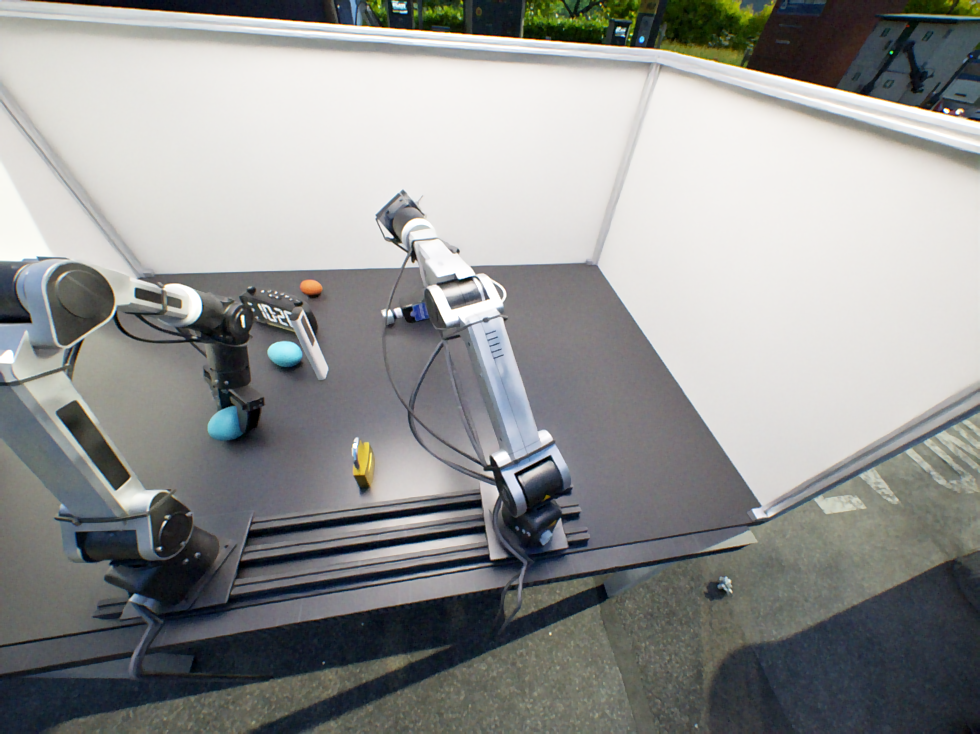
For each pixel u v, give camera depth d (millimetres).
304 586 507
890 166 431
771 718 1027
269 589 490
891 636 1187
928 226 402
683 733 994
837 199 489
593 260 1192
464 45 737
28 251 726
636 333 966
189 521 439
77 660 444
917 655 1155
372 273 1085
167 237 942
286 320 848
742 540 601
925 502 1540
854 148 465
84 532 387
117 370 761
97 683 986
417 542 562
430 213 1005
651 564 601
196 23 658
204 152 817
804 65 4635
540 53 766
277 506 587
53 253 774
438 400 762
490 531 556
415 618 1136
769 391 611
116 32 661
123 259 947
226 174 857
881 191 441
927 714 1056
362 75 761
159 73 710
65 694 968
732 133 646
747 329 645
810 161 519
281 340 857
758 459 643
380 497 608
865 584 1294
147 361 784
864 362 472
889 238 437
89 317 320
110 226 896
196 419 691
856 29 4427
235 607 490
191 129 783
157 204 881
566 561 560
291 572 505
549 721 993
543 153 935
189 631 470
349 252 1053
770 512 605
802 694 1069
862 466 466
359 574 509
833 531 1424
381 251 1067
